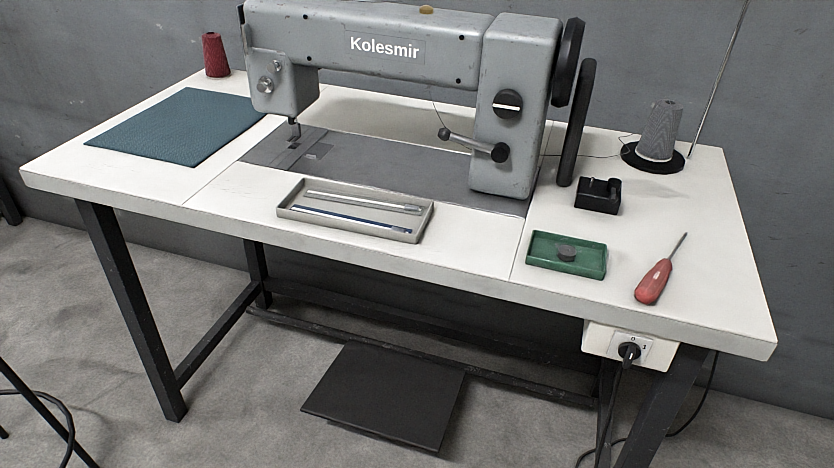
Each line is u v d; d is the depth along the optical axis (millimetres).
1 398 1442
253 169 960
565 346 1627
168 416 1394
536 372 1577
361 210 865
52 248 1945
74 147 1000
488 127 846
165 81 1513
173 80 1503
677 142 1108
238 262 1865
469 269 763
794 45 1015
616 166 1017
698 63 1081
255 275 1657
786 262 1264
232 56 1401
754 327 691
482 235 828
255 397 1473
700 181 984
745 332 684
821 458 1388
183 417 1416
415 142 1066
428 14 819
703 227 867
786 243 1237
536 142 840
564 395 1385
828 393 1437
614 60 1126
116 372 1523
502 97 795
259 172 953
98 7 1440
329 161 993
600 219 874
